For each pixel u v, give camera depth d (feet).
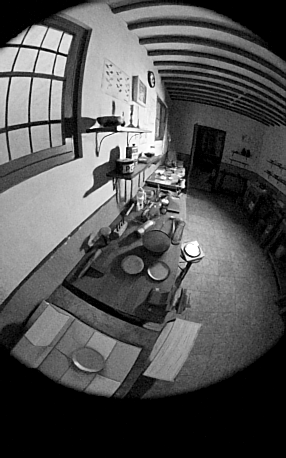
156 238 2.793
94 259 2.407
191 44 1.605
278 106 2.404
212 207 9.808
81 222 2.364
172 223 3.753
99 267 2.263
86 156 2.101
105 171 2.828
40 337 0.442
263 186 7.201
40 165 1.346
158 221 3.827
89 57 1.079
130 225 3.623
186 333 1.759
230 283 3.834
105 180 2.919
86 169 2.198
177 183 6.045
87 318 1.314
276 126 4.807
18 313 0.693
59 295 1.575
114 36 1.068
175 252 2.780
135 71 2.538
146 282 2.101
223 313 2.641
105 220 3.317
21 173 1.085
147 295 1.847
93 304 3.275
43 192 1.412
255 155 8.789
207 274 4.563
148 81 3.537
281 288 1.869
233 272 4.329
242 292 3.190
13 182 0.996
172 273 2.272
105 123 1.810
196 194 11.890
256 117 5.851
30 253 1.236
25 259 1.137
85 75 1.277
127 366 0.512
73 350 0.608
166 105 7.677
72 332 0.905
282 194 5.014
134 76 2.567
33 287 1.183
